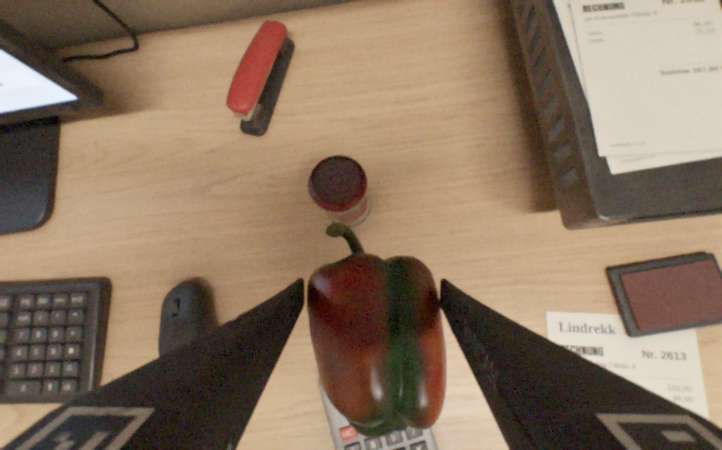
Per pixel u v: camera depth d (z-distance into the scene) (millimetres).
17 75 304
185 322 371
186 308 378
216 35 496
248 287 410
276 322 130
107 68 501
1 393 393
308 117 454
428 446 343
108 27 497
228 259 420
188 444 69
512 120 427
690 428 64
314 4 492
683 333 358
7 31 274
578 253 385
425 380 154
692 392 345
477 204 408
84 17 477
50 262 441
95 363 394
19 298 413
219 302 409
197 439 72
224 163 450
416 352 158
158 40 504
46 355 396
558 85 302
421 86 449
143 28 504
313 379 381
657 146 333
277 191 434
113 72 498
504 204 405
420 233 406
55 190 463
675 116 339
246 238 424
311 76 467
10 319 407
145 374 84
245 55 418
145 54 500
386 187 423
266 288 408
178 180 450
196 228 433
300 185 433
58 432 64
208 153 455
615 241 384
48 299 403
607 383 79
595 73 356
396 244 406
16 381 390
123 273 428
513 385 89
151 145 466
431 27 467
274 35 430
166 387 78
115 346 409
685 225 382
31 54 292
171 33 504
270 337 122
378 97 451
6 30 274
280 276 410
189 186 447
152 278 424
